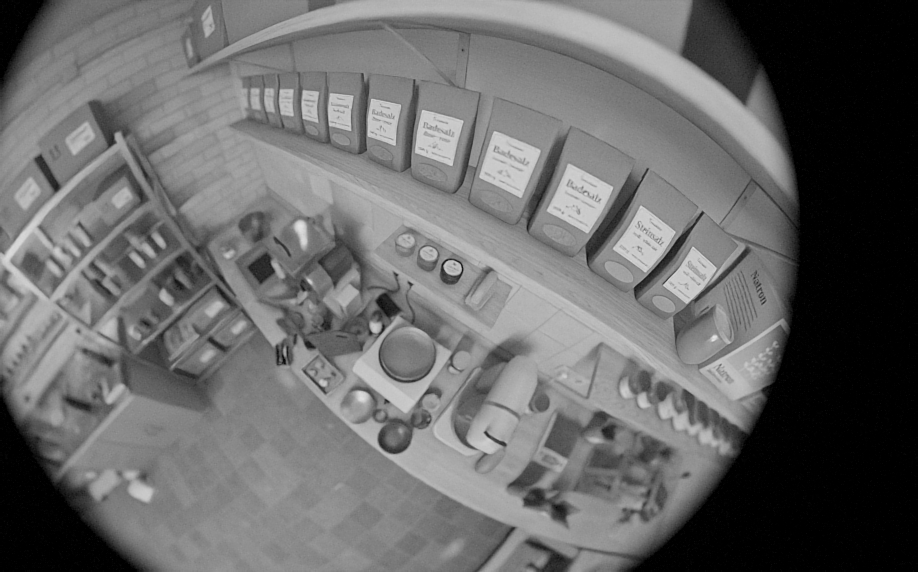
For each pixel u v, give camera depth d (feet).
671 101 0.330
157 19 1.610
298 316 3.374
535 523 1.136
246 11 0.921
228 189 4.782
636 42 0.189
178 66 2.500
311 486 3.331
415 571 1.646
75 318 1.486
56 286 1.194
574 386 2.242
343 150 1.903
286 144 2.066
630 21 0.185
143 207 2.334
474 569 1.475
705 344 0.371
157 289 3.607
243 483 3.060
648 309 0.792
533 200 1.441
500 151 1.069
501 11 0.350
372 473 3.677
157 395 2.787
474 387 2.640
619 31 0.203
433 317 3.515
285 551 1.856
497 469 1.875
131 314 3.203
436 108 1.195
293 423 4.436
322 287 2.781
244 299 3.687
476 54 1.162
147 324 3.043
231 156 4.455
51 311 1.411
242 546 1.652
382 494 3.289
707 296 0.584
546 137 0.901
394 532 2.538
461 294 2.129
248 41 0.995
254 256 4.309
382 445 2.191
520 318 2.335
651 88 0.364
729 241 0.311
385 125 1.438
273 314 3.525
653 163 0.753
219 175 4.423
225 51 1.233
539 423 2.214
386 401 2.522
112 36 1.123
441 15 0.447
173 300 3.555
